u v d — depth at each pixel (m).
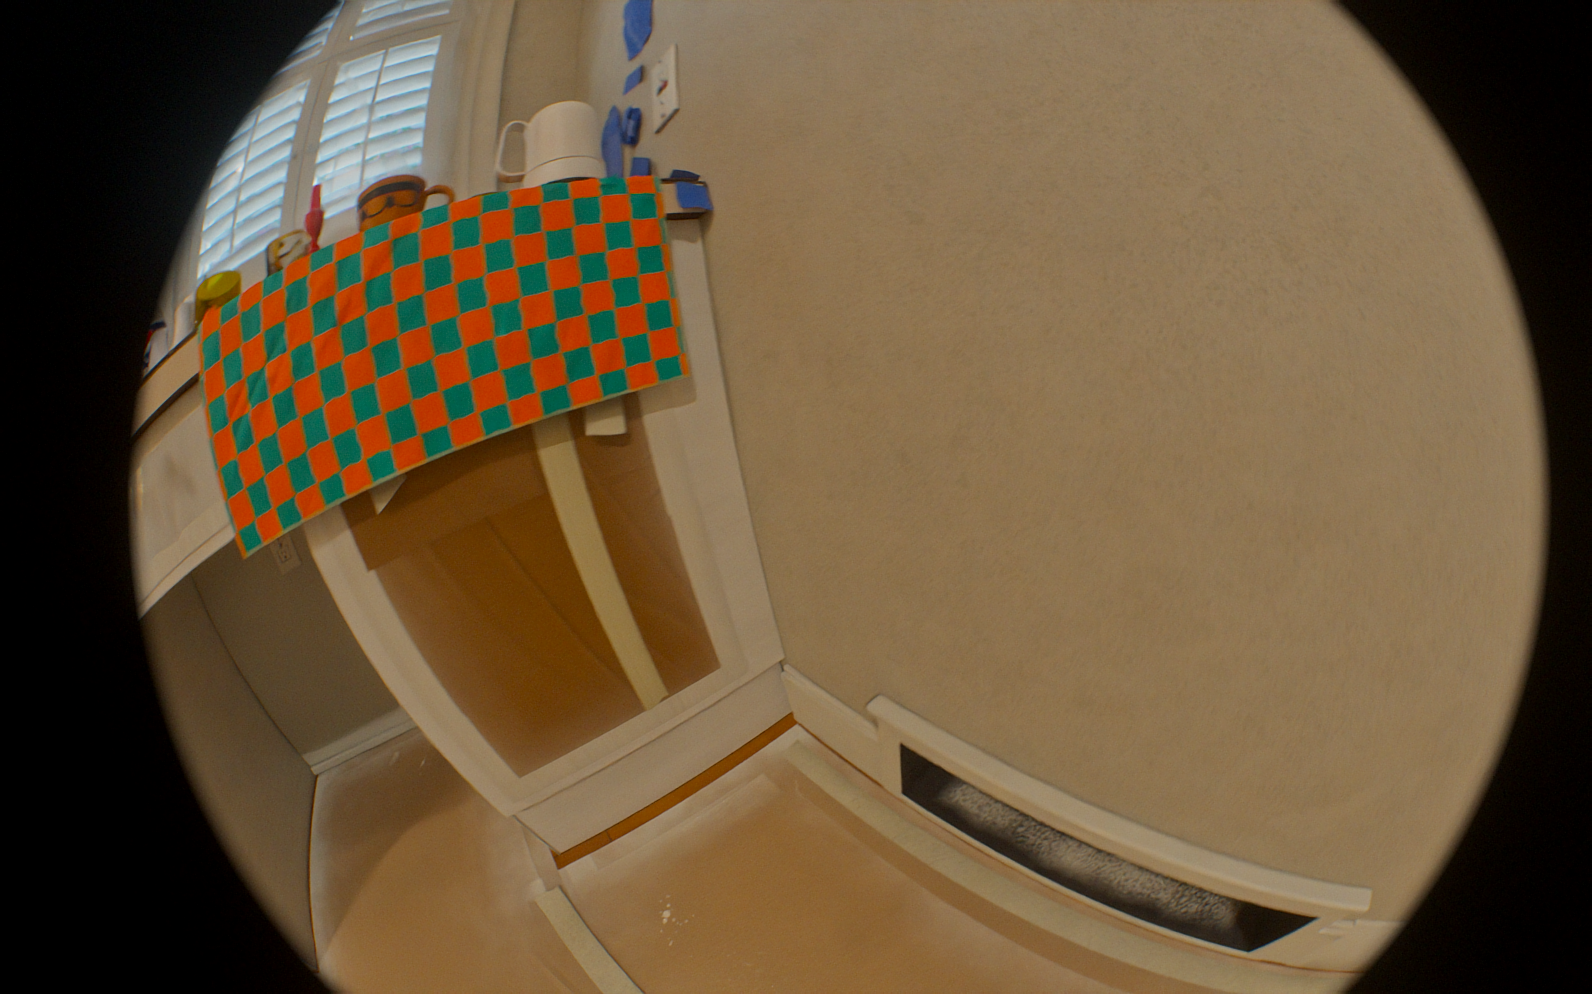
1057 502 0.246
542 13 0.378
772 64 0.245
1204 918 0.207
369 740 0.484
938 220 0.228
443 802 0.437
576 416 0.365
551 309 0.299
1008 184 0.187
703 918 0.356
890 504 0.354
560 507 0.370
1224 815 0.188
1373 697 0.097
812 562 0.475
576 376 0.331
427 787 0.454
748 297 0.388
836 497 0.402
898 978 0.274
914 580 0.366
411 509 0.261
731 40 0.255
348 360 0.177
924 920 0.344
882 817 0.494
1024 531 0.270
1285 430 0.132
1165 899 0.259
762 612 0.584
